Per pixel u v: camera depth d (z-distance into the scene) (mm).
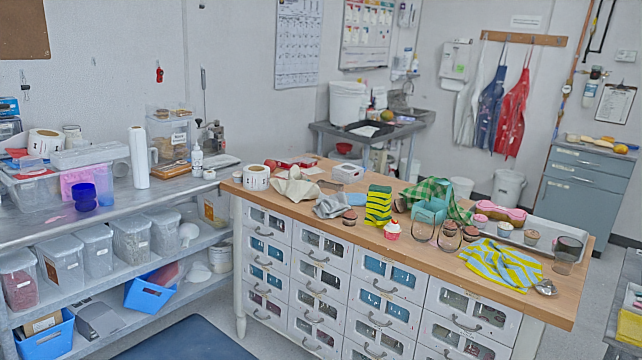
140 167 1868
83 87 2042
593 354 2406
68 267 1683
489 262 1472
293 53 3071
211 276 2401
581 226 3429
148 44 2231
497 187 3994
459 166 4485
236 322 2283
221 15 2528
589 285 3083
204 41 2488
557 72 3706
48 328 1732
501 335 1376
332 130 3280
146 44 2223
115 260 1977
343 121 3389
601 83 3522
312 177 2158
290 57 3058
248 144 2998
